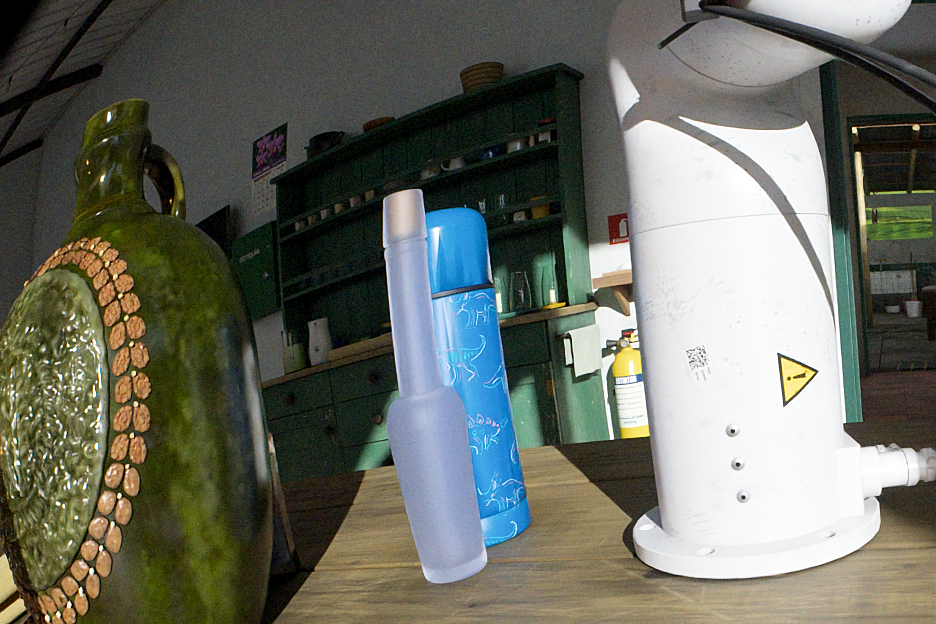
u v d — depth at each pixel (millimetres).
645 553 357
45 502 159
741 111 298
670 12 238
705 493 341
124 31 1857
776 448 334
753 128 295
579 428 2687
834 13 217
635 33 265
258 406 278
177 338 205
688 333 313
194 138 2421
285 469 2658
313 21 2214
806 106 2449
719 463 333
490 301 380
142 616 210
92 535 179
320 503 575
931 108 213
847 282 2718
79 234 162
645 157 291
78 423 163
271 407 2545
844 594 315
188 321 210
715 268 300
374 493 579
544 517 452
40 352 142
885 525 389
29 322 136
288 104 2403
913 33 4381
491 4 2266
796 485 344
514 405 2496
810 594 318
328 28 2244
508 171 2574
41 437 150
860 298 5880
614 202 2631
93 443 172
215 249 235
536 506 477
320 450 2613
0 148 1426
